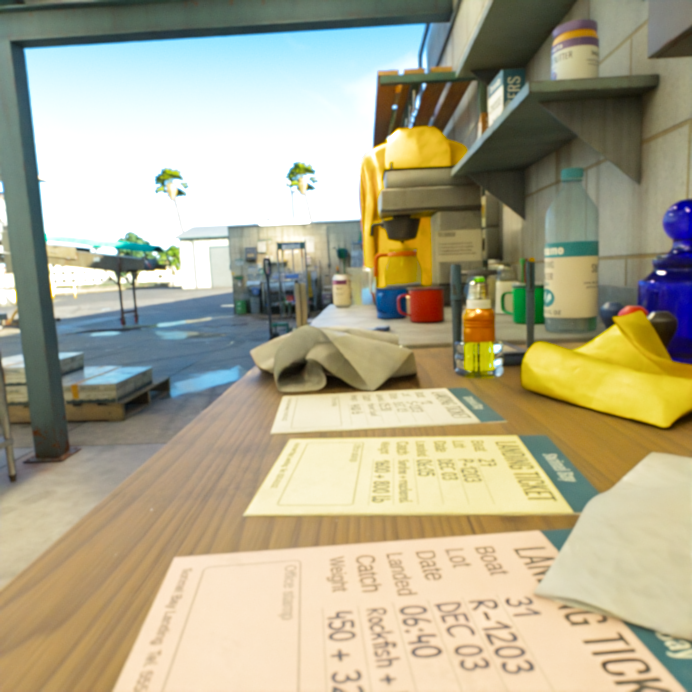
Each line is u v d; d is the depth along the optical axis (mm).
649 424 449
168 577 248
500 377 663
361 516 304
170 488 357
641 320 545
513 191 1746
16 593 243
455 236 1834
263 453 418
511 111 1069
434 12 2865
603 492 321
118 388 4111
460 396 570
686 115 875
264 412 543
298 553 264
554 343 993
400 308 1507
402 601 222
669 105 921
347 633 204
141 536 291
